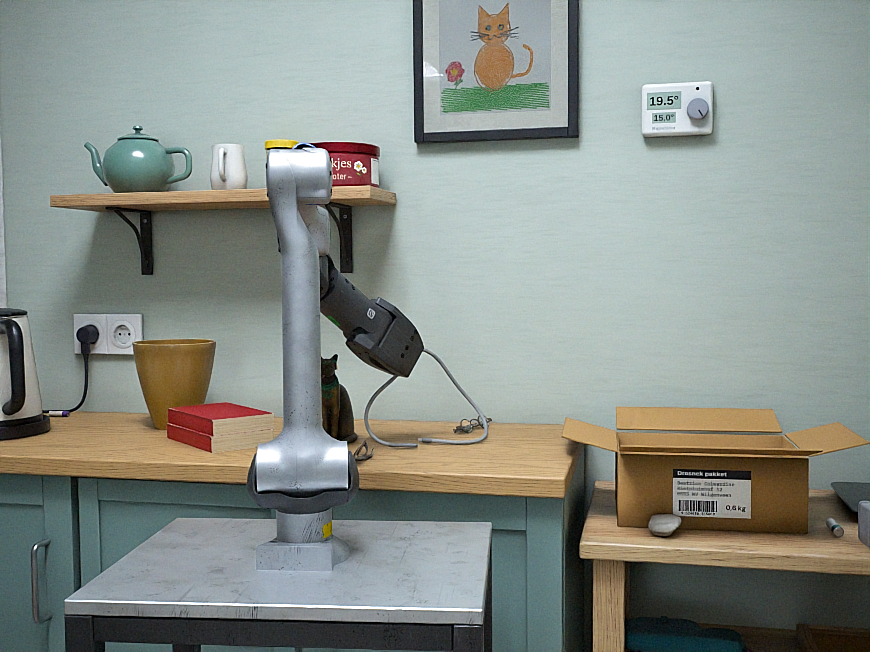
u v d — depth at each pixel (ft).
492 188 5.699
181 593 3.262
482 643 3.090
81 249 6.345
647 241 5.514
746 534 4.463
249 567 3.542
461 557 3.641
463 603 3.139
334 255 5.949
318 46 5.889
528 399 5.728
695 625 4.961
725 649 4.618
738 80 5.348
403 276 5.856
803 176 5.302
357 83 5.848
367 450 4.744
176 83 6.118
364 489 4.446
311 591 3.270
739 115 5.359
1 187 6.435
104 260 6.312
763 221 5.364
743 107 5.351
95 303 6.346
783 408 5.401
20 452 4.941
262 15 5.959
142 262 6.221
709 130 5.329
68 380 6.427
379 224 5.871
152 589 3.306
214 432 4.888
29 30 6.333
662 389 5.546
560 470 4.379
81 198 5.690
